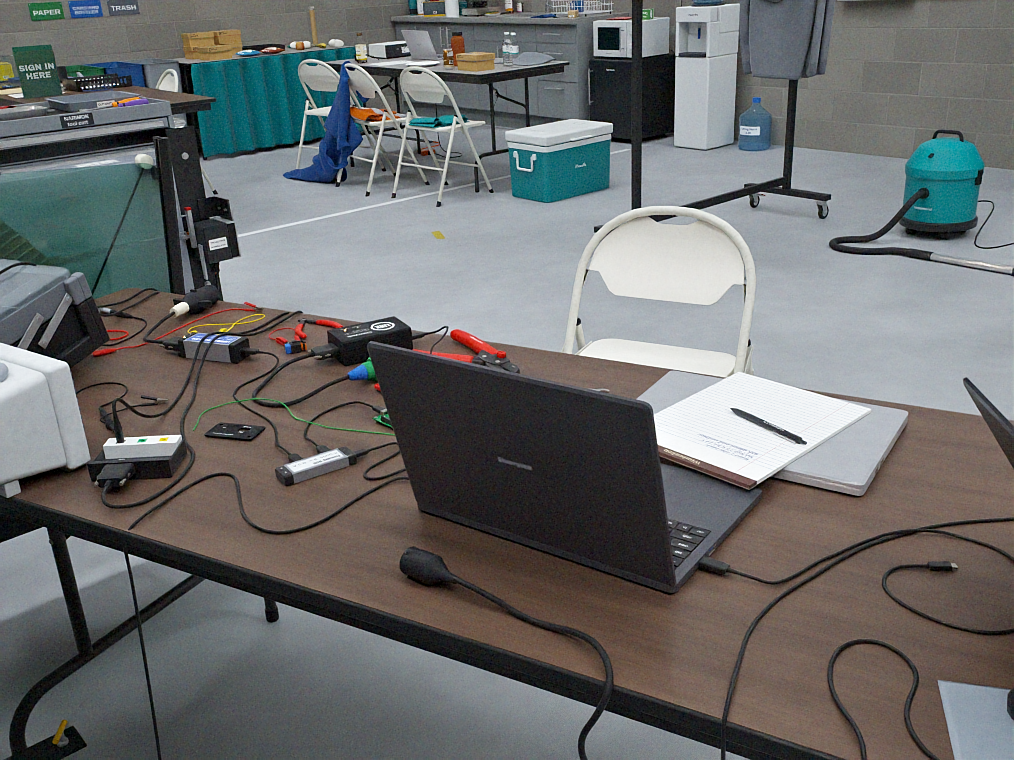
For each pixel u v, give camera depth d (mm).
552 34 7982
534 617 1050
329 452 1398
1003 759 843
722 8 7100
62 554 1778
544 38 8122
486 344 1744
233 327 1961
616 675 960
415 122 6244
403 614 1067
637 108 4563
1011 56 6073
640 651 991
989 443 1359
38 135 3435
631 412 951
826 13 4944
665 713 925
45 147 2320
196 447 1471
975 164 4770
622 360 2501
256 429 1508
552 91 8224
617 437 982
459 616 1058
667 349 2542
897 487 1262
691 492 1248
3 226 2147
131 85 6351
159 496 1338
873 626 1011
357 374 1641
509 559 1154
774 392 1482
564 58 8017
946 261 4547
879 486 1266
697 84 7282
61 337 1709
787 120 5362
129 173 2318
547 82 8238
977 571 1089
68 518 1305
